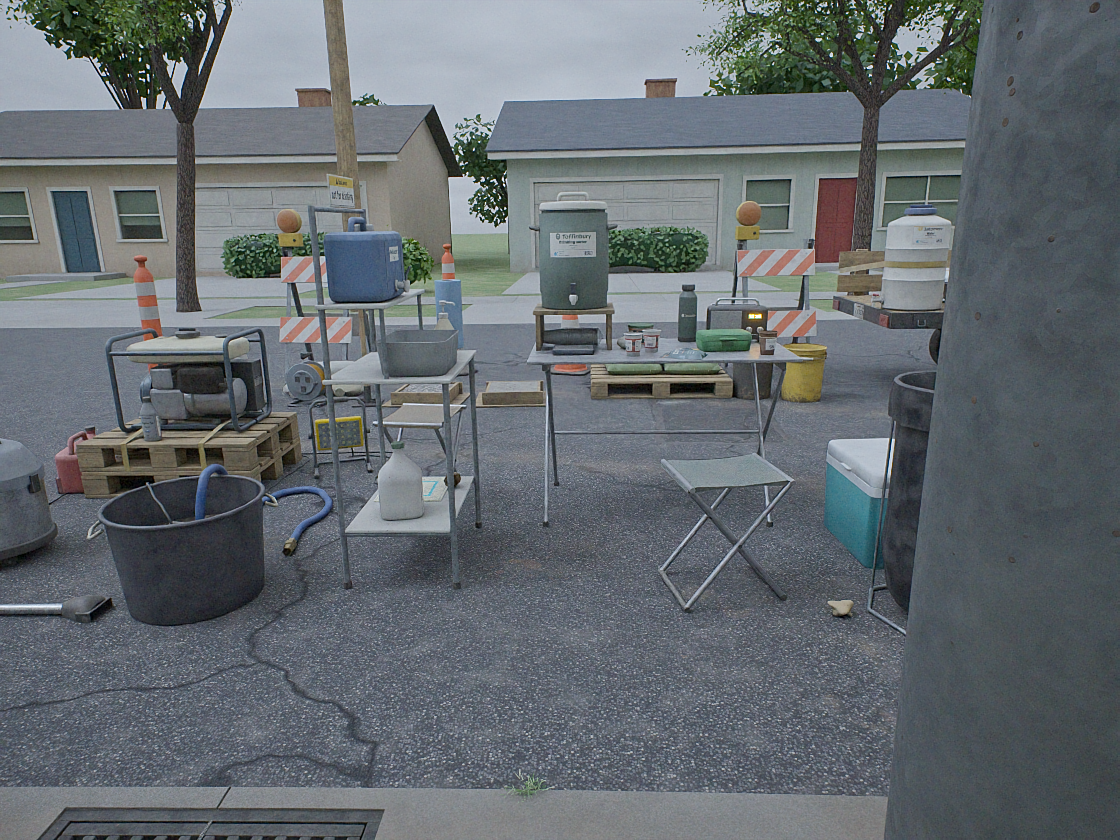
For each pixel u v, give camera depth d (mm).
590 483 3630
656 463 3914
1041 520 322
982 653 354
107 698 2037
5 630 2396
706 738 1832
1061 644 326
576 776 1714
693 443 4251
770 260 5887
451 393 5316
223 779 1729
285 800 1662
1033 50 303
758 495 3435
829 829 1560
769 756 1769
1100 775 328
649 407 5099
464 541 2989
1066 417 308
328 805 1645
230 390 3541
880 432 4412
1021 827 352
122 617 2457
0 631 2390
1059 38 292
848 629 2307
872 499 2636
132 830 1603
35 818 1634
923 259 4856
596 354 3053
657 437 4383
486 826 1580
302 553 2907
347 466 3952
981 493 344
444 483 2988
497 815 1608
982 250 336
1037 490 322
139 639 2323
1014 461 328
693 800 1639
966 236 349
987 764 360
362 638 2301
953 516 364
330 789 1690
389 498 2608
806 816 1594
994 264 329
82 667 2183
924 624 391
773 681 2053
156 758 1803
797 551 2851
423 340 2709
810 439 4295
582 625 2351
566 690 2027
